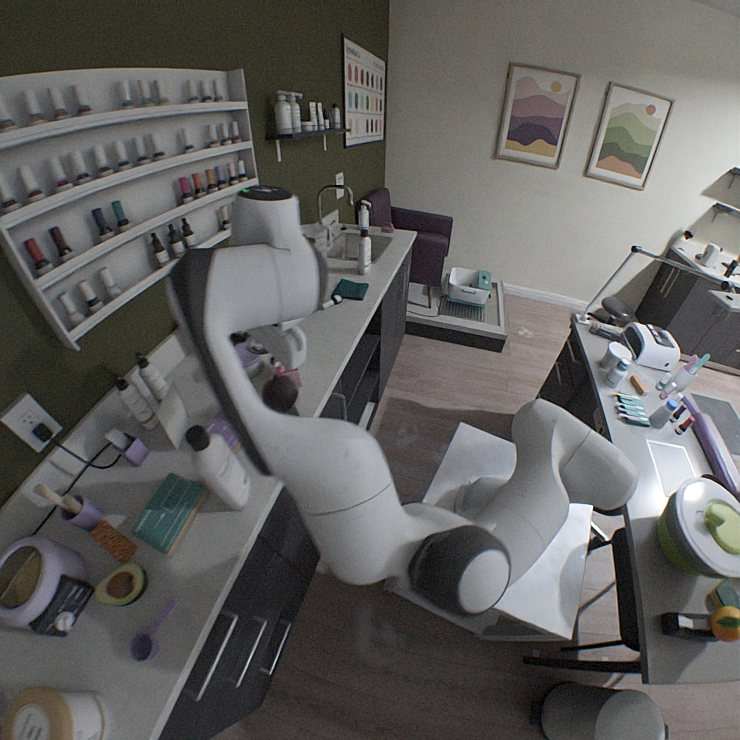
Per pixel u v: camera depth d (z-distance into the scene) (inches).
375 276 49.70
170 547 17.94
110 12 13.89
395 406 74.60
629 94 60.38
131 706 10.78
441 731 28.77
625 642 24.58
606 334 47.48
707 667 13.75
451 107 80.17
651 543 22.84
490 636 32.45
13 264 14.65
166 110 21.06
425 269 85.27
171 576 17.22
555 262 103.20
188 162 27.79
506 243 104.93
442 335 92.23
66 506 17.41
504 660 35.57
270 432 10.92
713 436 29.20
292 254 12.39
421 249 81.56
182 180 26.59
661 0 40.98
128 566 15.97
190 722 14.39
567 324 103.08
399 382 80.59
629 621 25.64
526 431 19.62
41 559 13.28
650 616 18.05
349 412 54.84
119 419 26.38
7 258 14.49
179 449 25.11
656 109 59.81
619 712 19.57
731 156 57.77
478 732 28.27
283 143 43.24
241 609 21.31
